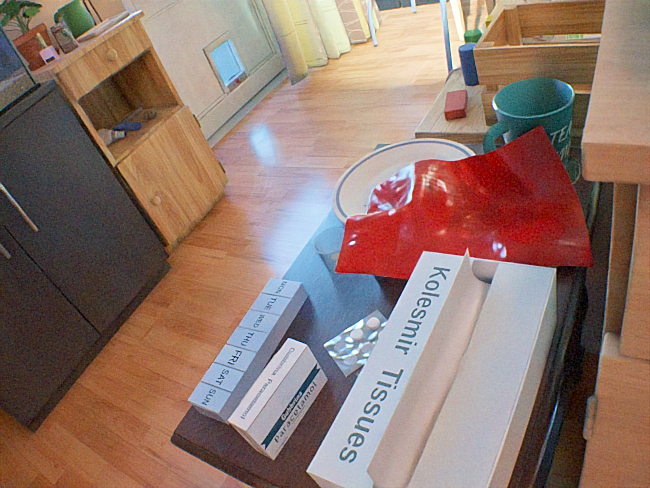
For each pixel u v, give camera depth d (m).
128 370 1.309
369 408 0.344
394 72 2.167
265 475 0.405
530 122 0.486
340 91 2.200
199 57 2.188
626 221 0.205
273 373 0.415
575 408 0.833
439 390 0.356
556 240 0.469
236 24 2.346
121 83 1.648
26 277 1.164
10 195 1.071
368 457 0.316
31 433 1.244
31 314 1.182
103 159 1.405
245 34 2.406
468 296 0.405
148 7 1.901
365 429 0.332
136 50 1.395
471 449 0.296
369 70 2.276
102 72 1.315
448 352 0.374
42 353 1.215
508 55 0.601
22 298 1.159
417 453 0.326
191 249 1.648
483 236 0.513
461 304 0.397
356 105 2.038
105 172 1.324
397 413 0.317
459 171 0.575
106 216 1.343
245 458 0.424
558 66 0.575
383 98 2.005
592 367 0.878
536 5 0.684
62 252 1.242
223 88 2.319
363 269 0.509
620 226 0.208
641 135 0.151
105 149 1.377
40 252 1.190
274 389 0.402
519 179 0.510
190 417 0.479
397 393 0.345
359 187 0.663
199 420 0.473
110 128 1.669
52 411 1.284
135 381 1.269
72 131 1.226
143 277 1.469
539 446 0.355
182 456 1.044
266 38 2.534
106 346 1.419
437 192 0.557
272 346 0.515
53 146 1.187
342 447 0.328
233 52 2.374
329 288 0.551
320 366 0.475
